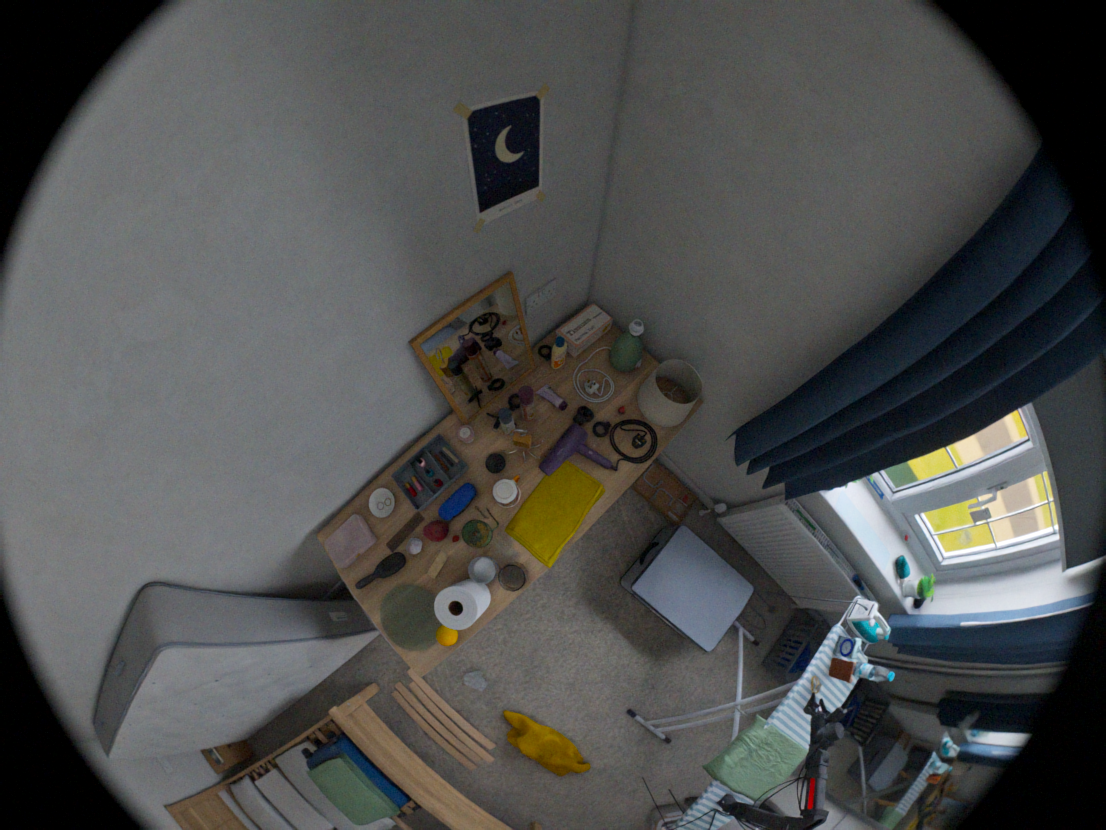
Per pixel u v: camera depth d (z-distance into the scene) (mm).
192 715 494
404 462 1163
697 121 533
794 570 1314
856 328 584
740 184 588
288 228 381
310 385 653
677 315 1089
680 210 776
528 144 589
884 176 305
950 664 547
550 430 1216
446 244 674
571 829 1070
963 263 229
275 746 1115
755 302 801
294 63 178
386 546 1052
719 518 1641
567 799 1180
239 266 352
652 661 1532
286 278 442
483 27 293
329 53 199
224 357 426
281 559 978
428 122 410
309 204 380
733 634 1568
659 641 1575
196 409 423
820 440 721
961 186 165
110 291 164
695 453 1605
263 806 623
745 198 606
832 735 476
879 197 345
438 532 1016
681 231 828
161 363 311
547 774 1259
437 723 1352
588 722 1399
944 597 655
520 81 436
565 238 973
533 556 1058
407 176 475
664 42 399
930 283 329
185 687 437
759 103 395
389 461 1166
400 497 1117
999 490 397
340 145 340
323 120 286
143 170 114
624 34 420
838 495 976
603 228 1048
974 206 163
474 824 861
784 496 1147
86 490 209
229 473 580
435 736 1317
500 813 1121
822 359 727
